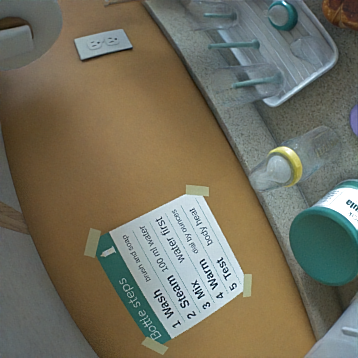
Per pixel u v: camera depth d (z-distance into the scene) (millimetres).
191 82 488
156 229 386
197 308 374
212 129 474
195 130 460
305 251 359
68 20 431
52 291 289
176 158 433
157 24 506
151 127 432
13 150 339
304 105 399
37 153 354
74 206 357
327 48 298
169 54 490
